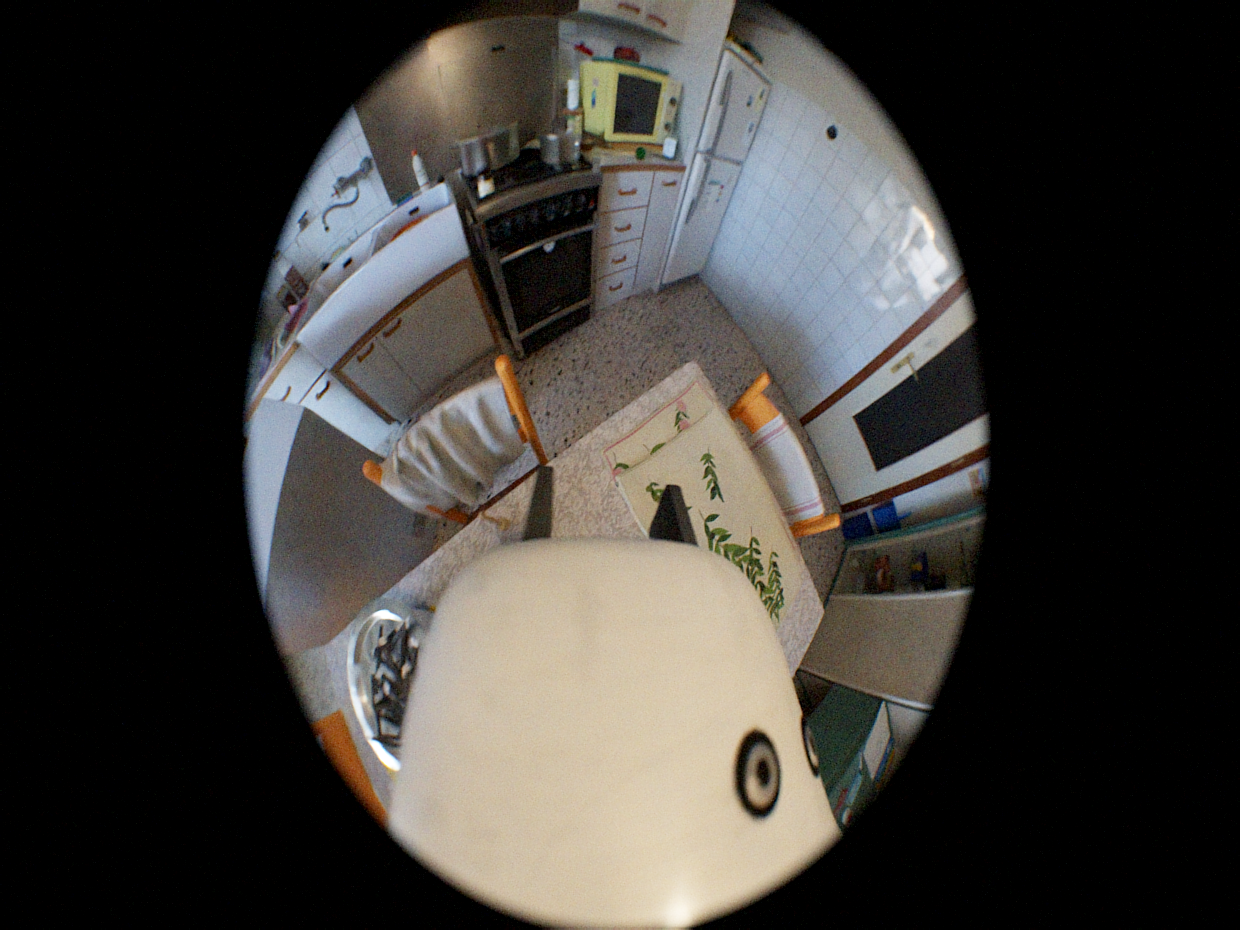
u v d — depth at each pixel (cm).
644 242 127.3
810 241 94.9
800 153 70.6
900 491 86.2
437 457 40.1
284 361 31.0
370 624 20.3
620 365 146.1
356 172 32.9
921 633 37.5
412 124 40.2
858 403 106.1
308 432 28.9
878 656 53.8
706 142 80.4
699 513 43.4
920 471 70.2
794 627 38.7
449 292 84.5
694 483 45.1
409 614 22.2
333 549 36.9
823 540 129.7
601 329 153.4
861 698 47.9
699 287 186.7
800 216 92.5
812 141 60.8
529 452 121.3
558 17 34.8
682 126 81.1
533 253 86.3
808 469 45.3
